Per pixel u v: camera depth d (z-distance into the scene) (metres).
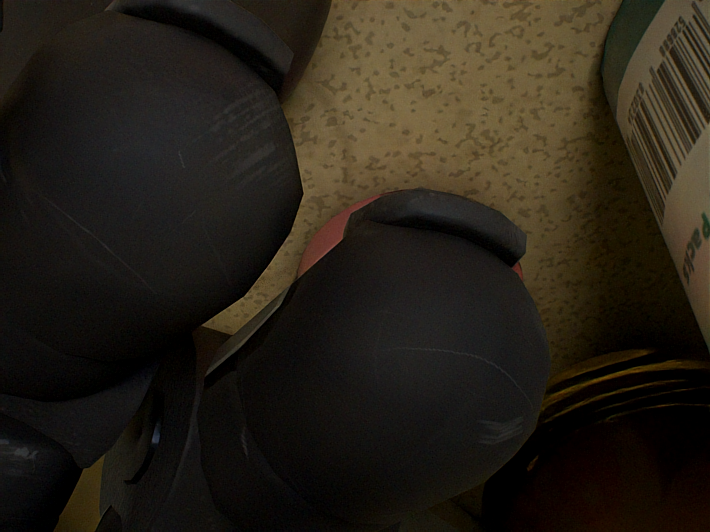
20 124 0.057
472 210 0.069
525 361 0.065
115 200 0.056
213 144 0.057
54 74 0.058
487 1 0.177
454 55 0.184
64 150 0.056
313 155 0.197
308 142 0.195
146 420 0.084
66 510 0.227
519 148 0.199
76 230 0.056
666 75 0.156
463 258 0.066
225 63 0.060
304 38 0.155
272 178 0.060
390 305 0.064
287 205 0.063
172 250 0.057
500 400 0.064
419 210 0.068
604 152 0.201
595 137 0.198
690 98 0.148
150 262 0.057
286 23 0.151
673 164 0.150
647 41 0.164
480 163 0.201
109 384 0.074
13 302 0.062
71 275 0.058
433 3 0.177
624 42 0.172
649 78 0.161
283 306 0.071
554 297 0.228
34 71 0.058
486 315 0.064
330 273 0.066
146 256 0.057
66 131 0.056
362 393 0.063
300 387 0.066
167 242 0.057
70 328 0.063
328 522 0.073
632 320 0.235
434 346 0.063
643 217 0.213
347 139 0.195
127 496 0.084
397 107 0.191
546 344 0.069
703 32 0.149
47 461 0.078
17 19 0.146
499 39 0.182
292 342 0.067
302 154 0.197
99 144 0.055
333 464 0.067
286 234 0.065
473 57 0.185
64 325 0.063
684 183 0.146
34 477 0.077
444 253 0.066
